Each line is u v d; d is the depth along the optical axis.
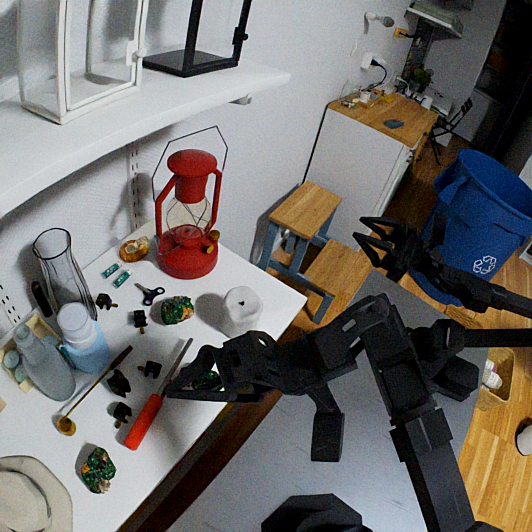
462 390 0.769
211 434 0.880
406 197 2.651
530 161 2.521
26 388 0.452
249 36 0.714
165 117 0.325
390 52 1.819
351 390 0.762
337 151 1.517
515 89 2.924
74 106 0.275
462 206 1.548
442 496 0.218
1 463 0.349
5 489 0.289
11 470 0.343
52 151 0.243
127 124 0.290
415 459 0.240
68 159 0.245
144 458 0.451
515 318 1.984
